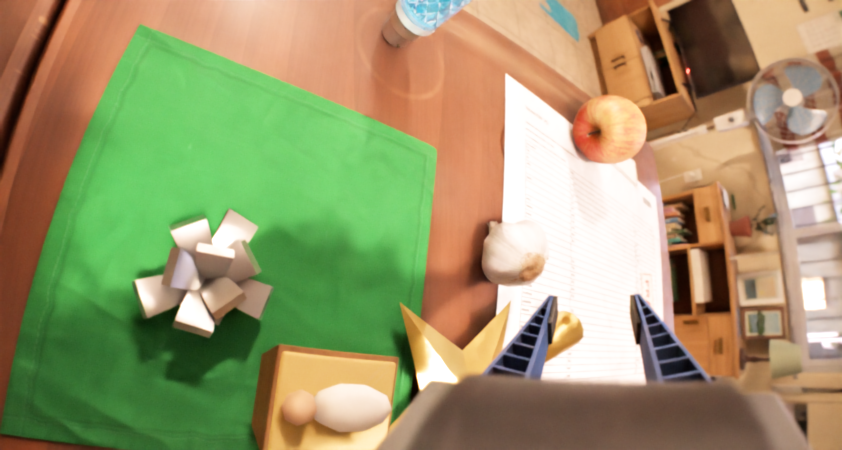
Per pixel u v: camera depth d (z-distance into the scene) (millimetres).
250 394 161
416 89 266
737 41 1752
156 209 153
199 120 171
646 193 518
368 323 207
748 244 1813
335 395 153
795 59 1281
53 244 124
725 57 1813
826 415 1295
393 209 232
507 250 238
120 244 141
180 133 165
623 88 2241
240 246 151
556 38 2180
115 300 135
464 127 288
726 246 1683
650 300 457
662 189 2321
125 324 136
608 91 2333
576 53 2324
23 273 115
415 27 231
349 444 158
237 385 159
